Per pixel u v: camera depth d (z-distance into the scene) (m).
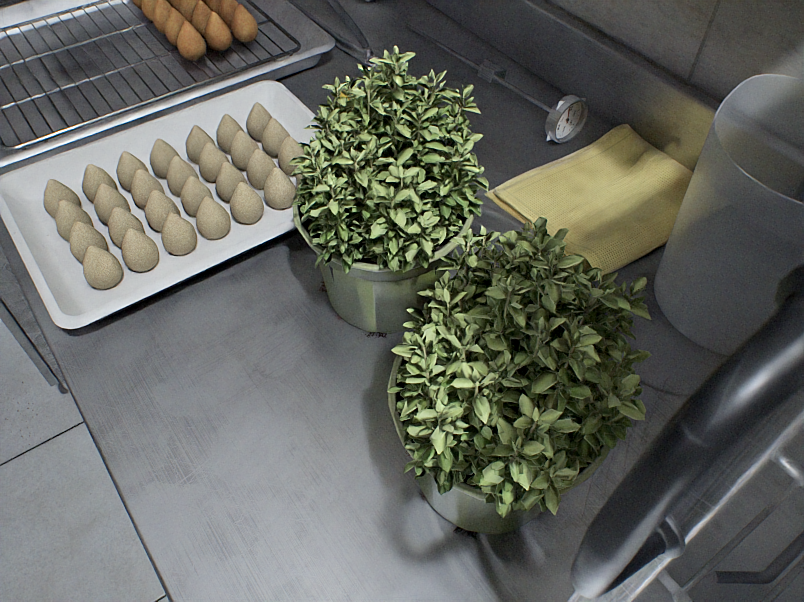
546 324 0.311
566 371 0.315
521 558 0.445
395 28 0.879
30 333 1.251
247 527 0.456
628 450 0.496
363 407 0.516
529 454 0.301
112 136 0.677
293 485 0.475
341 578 0.435
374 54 0.838
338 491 0.473
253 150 0.670
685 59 0.676
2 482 1.392
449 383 0.351
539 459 0.322
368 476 0.480
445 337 0.357
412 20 0.893
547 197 0.662
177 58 0.820
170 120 0.701
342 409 0.515
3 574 1.275
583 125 0.751
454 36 0.869
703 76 0.668
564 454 0.333
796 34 0.577
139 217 0.642
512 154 0.716
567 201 0.661
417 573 0.438
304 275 0.602
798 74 0.591
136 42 0.842
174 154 0.661
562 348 0.302
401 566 0.441
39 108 0.751
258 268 0.606
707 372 0.542
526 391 0.329
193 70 0.804
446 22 0.891
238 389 0.525
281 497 0.469
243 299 0.583
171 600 0.425
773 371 0.117
